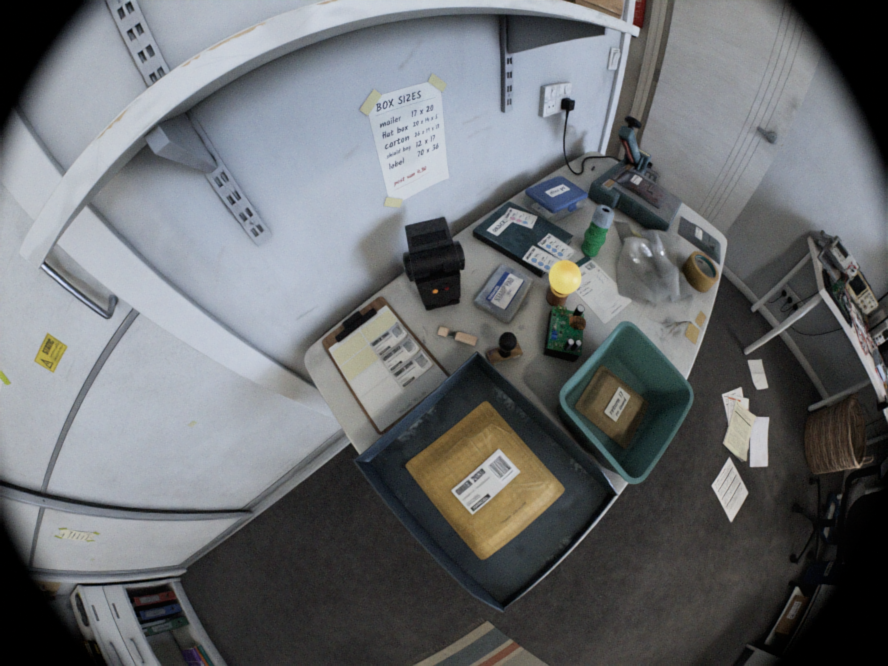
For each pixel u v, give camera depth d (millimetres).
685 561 606
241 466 749
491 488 349
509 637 626
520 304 499
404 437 418
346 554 884
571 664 484
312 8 68
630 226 589
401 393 459
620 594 628
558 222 614
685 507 742
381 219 491
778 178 573
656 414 366
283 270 412
